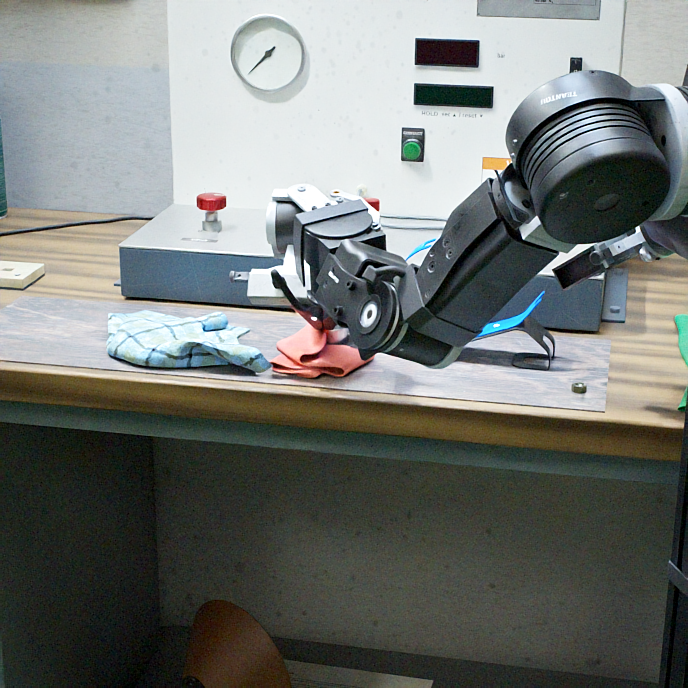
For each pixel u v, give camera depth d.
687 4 1.856
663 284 1.803
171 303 1.712
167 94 2.045
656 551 2.126
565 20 1.709
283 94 1.812
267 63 1.803
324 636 2.298
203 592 2.318
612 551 2.141
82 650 1.971
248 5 1.783
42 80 2.078
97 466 1.973
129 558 2.137
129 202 2.114
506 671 2.184
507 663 2.244
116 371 1.493
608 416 1.387
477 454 1.481
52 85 2.077
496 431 1.409
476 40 1.736
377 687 2.139
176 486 2.261
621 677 2.210
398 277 1.148
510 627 2.221
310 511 2.226
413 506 2.185
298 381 1.464
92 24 2.033
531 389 1.448
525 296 1.616
